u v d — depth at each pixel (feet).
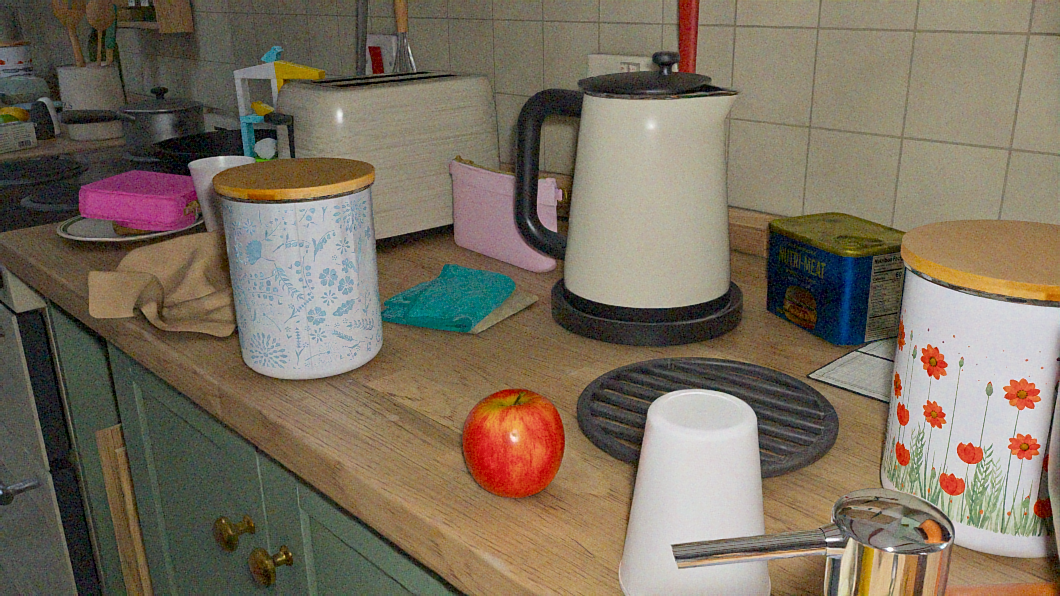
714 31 3.330
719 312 2.719
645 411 2.120
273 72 4.398
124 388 3.405
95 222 4.002
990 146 2.729
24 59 8.520
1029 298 1.450
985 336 1.516
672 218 2.537
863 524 0.751
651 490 1.479
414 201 3.603
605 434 1.992
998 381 1.524
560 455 1.846
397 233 3.589
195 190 3.640
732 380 2.265
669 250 2.557
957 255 1.590
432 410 2.253
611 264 2.601
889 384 2.327
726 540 0.766
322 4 5.164
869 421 2.149
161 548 3.564
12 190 4.886
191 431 3.057
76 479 4.596
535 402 1.847
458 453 2.047
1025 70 2.609
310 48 5.371
